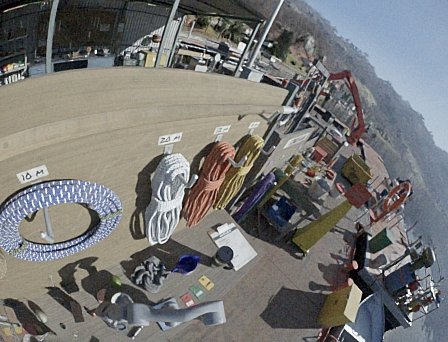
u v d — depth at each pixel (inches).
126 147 14.17
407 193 71.94
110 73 8.89
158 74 11.47
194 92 15.20
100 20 96.36
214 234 43.78
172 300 28.19
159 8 125.86
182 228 41.55
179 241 39.08
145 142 15.42
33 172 8.26
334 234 108.47
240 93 19.82
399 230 164.18
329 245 98.60
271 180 47.13
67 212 13.13
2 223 5.65
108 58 113.68
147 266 30.54
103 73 8.54
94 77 8.27
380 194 190.20
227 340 44.67
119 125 9.96
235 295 60.16
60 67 99.76
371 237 123.12
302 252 83.60
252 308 57.43
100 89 9.13
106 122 9.17
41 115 6.89
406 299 66.67
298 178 76.62
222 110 16.42
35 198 7.67
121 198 18.21
